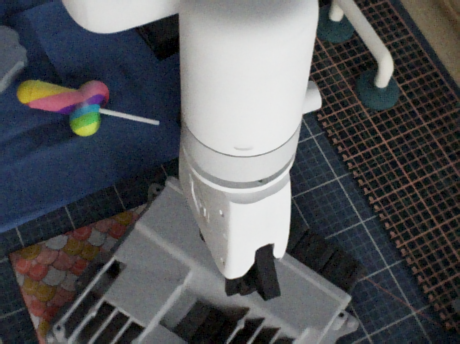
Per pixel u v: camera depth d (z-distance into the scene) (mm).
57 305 744
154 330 717
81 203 792
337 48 896
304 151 835
